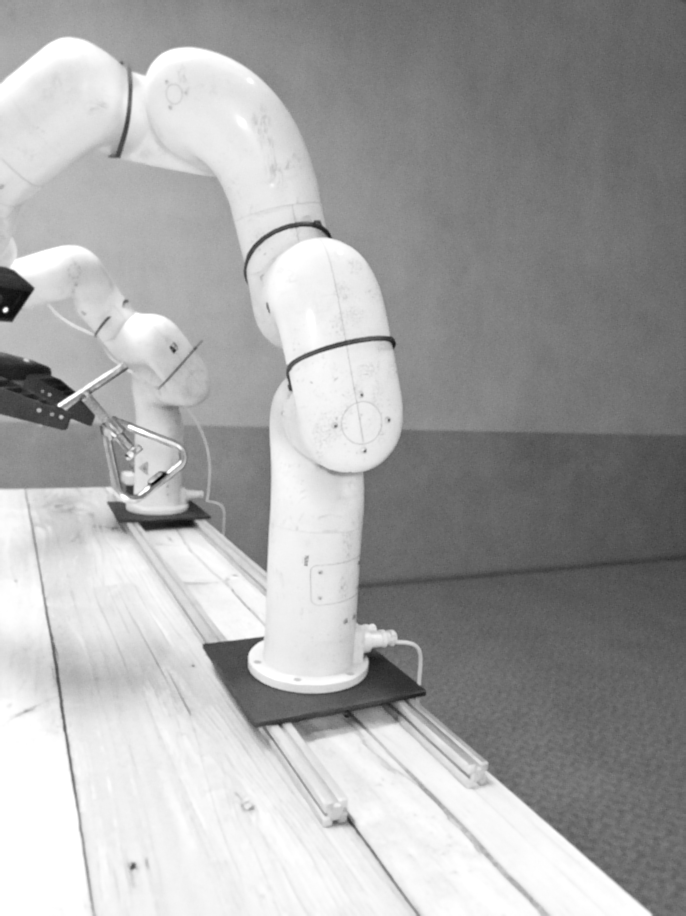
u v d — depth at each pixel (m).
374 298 0.560
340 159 3.436
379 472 3.786
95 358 3.092
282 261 0.551
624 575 4.389
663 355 4.557
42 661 0.742
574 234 4.108
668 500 4.777
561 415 4.267
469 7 3.609
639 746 2.310
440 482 3.964
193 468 3.351
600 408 4.393
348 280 0.547
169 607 0.927
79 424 3.104
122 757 0.573
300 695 0.645
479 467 4.064
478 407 3.999
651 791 2.057
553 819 1.897
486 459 4.076
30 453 3.037
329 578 0.653
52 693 0.674
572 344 4.222
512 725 2.400
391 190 3.574
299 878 0.450
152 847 0.470
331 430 0.562
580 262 4.157
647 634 3.364
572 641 3.214
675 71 4.251
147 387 1.335
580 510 4.447
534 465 4.235
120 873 0.445
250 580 1.050
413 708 0.653
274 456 0.672
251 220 0.604
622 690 2.728
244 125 0.565
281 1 3.206
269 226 0.599
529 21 3.771
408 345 3.748
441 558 4.044
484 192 3.808
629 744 2.319
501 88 3.759
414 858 0.474
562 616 3.550
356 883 0.448
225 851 0.470
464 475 4.027
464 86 3.663
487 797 0.548
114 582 1.016
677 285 4.518
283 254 0.560
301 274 0.539
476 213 3.806
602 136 4.090
